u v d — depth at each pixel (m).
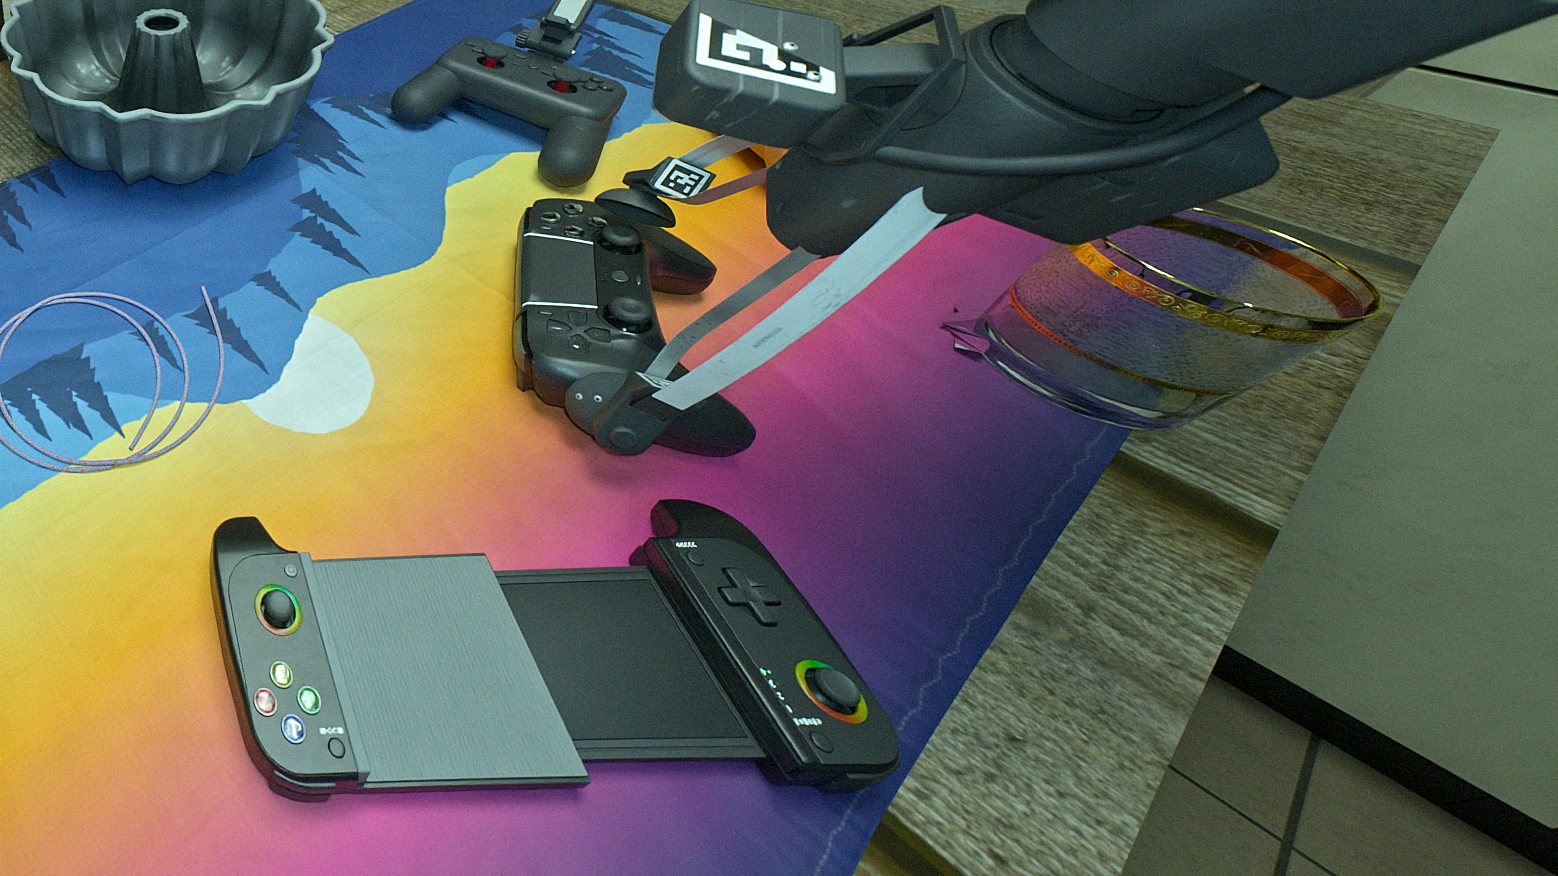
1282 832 0.856
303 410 0.441
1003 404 0.429
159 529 0.391
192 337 0.484
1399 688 0.817
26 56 0.652
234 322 0.492
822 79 0.279
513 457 0.414
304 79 0.536
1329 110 0.609
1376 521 0.783
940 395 0.434
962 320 0.463
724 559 0.347
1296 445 0.410
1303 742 0.912
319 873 0.291
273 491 0.404
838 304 0.302
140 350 0.478
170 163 0.550
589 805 0.304
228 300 0.507
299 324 0.489
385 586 0.352
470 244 0.537
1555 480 0.709
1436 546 0.765
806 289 0.303
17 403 0.453
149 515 0.397
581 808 0.303
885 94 0.289
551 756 0.304
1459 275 0.701
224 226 0.562
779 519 0.385
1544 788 0.781
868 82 0.279
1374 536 0.788
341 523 0.390
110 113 0.518
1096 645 0.344
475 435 0.424
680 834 0.298
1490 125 0.666
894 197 0.283
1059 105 0.248
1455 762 0.812
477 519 0.389
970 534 0.378
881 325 0.471
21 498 0.407
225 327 0.489
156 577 0.373
